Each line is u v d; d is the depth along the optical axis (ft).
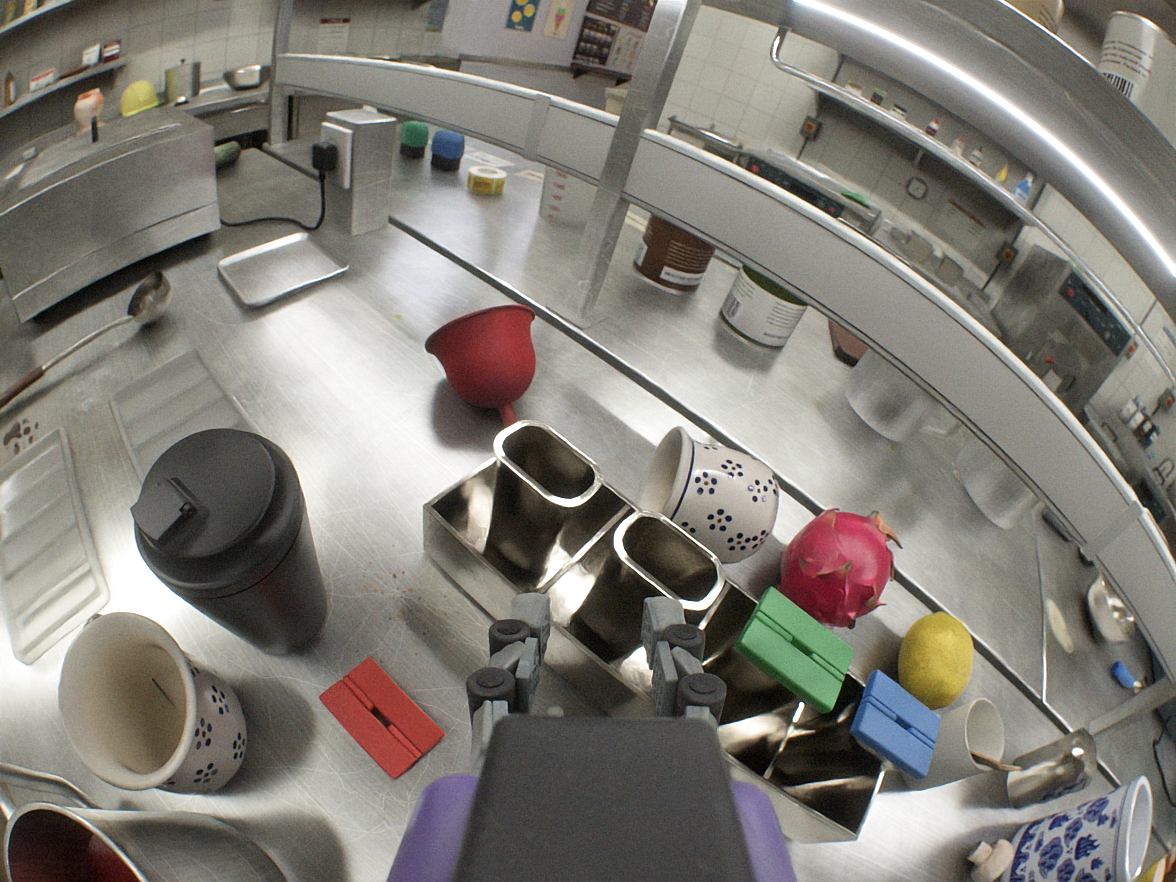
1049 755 0.714
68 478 0.794
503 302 1.785
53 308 1.132
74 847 0.191
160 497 0.460
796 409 1.814
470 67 12.911
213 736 0.497
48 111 2.540
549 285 1.960
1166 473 4.632
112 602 0.677
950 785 0.821
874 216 6.057
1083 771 0.548
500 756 0.167
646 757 0.167
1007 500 1.619
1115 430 5.133
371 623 0.883
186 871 0.257
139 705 0.548
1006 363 0.913
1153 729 0.901
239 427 1.097
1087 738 0.625
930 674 0.895
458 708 0.816
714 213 1.278
